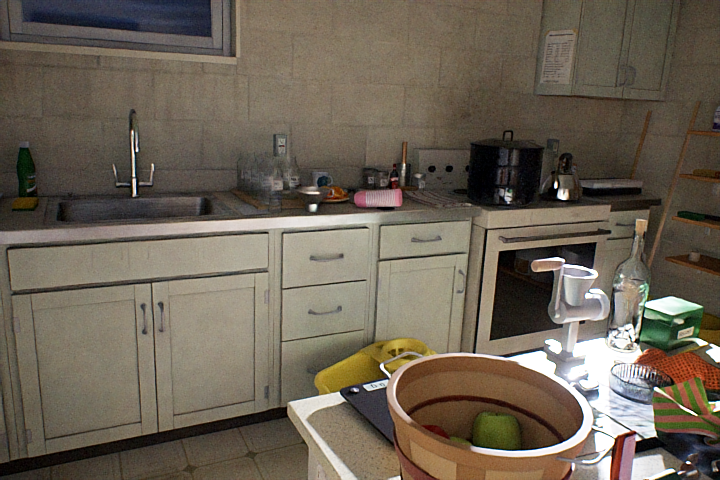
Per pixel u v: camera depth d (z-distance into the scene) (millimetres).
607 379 1274
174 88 2406
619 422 1101
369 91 2806
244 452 2181
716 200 3118
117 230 1843
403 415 741
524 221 2554
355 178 2862
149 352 2019
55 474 2002
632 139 3571
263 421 2392
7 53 2118
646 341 1484
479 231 2520
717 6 3042
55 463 2049
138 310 1968
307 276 2227
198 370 2125
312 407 1106
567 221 2674
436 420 921
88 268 1865
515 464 668
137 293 1953
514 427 861
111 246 1882
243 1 2448
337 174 2814
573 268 1387
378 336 2444
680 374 1263
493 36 3051
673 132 3319
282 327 2230
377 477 908
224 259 2064
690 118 3221
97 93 2282
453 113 3051
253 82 2547
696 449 1017
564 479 728
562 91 3059
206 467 2082
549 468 690
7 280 1785
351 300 2342
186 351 2087
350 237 2272
